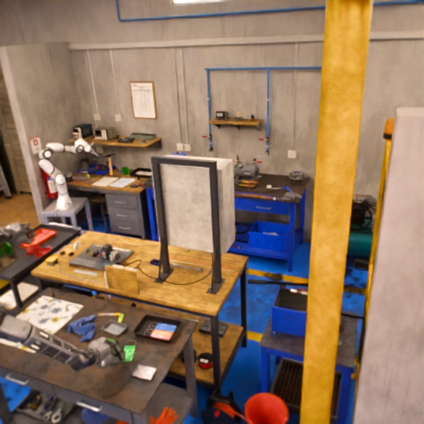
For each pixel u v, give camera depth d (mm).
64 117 5230
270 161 4760
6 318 1721
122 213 5046
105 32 4910
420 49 3770
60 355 1848
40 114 4852
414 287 1500
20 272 3100
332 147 1414
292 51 4197
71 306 2747
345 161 1425
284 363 3209
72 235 3609
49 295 2877
